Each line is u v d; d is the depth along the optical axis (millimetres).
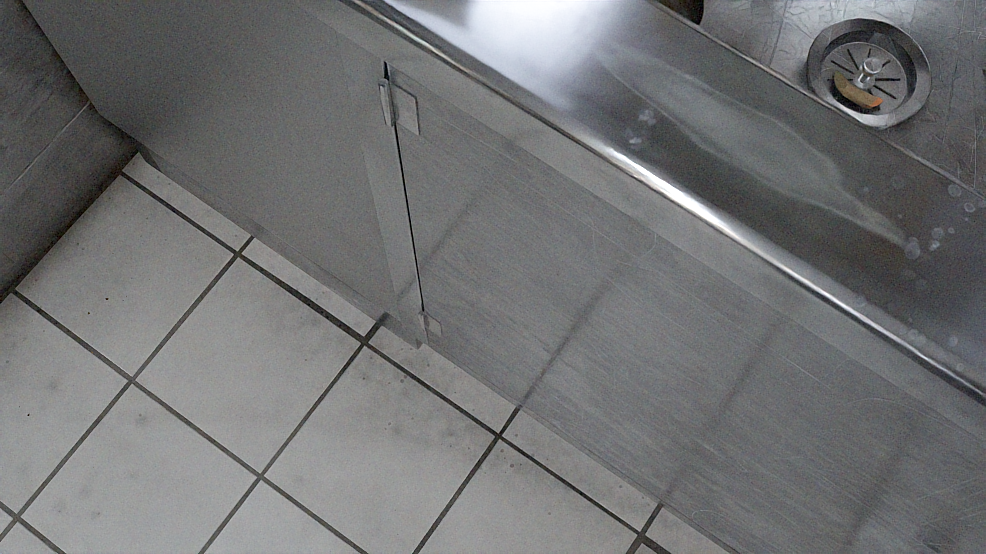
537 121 560
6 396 1413
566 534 1363
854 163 546
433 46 569
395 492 1377
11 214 1373
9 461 1383
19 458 1385
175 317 1453
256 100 930
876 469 736
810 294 531
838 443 740
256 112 959
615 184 563
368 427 1406
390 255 1054
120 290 1465
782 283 539
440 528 1363
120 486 1375
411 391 1423
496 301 963
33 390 1416
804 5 872
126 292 1465
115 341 1440
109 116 1359
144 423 1403
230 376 1426
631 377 903
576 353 943
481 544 1357
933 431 633
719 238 541
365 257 1146
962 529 729
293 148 980
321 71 779
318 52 752
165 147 1306
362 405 1415
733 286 638
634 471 1168
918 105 826
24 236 1425
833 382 663
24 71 1226
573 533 1363
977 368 510
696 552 1358
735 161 546
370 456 1393
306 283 1473
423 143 756
